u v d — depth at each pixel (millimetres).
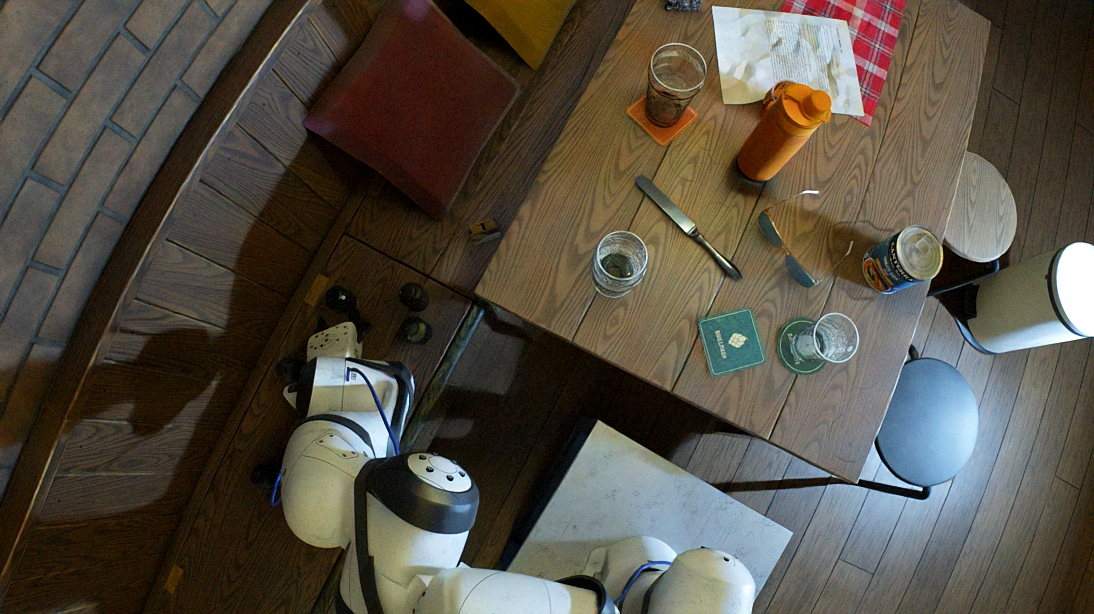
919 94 993
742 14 1023
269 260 1130
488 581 510
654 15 1024
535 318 931
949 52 1011
